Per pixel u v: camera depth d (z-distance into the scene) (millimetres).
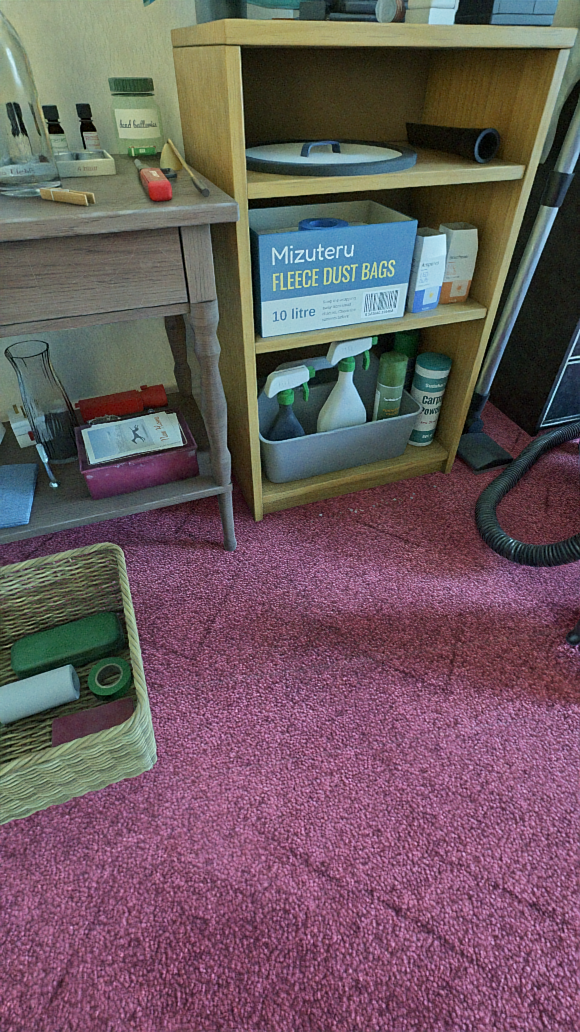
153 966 528
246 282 710
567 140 860
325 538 997
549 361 1158
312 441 970
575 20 957
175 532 1008
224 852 604
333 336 820
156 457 815
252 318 747
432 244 807
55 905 566
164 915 560
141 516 1043
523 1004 508
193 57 662
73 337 1006
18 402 1050
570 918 559
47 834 617
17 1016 500
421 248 805
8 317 574
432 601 883
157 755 687
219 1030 494
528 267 987
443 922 556
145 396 1007
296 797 649
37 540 990
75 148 819
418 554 966
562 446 1236
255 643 819
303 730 714
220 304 859
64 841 612
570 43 654
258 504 1002
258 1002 509
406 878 586
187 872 589
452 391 1049
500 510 1061
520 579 921
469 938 546
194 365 1136
